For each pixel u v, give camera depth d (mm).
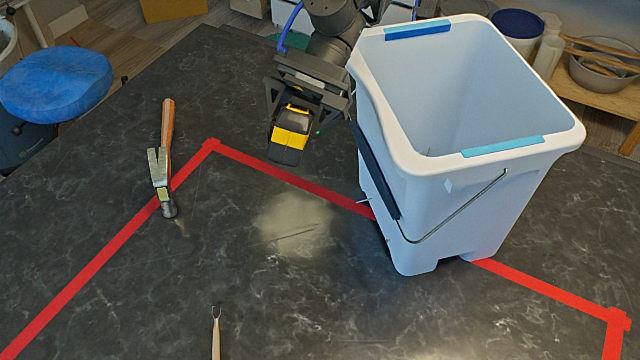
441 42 883
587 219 1011
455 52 907
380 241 972
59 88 1685
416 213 757
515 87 822
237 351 828
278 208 1022
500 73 855
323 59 639
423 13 1034
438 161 649
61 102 1648
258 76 1301
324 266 934
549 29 2321
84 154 1115
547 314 876
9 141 2001
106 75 1757
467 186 727
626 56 2192
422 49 882
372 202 983
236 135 1158
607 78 2115
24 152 2073
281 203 1030
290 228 990
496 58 859
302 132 619
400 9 2356
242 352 827
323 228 990
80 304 880
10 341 835
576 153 1131
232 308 878
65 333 845
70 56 1824
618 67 2272
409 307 882
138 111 1209
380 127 702
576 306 886
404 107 968
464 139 1009
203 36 1417
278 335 846
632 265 942
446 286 909
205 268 929
